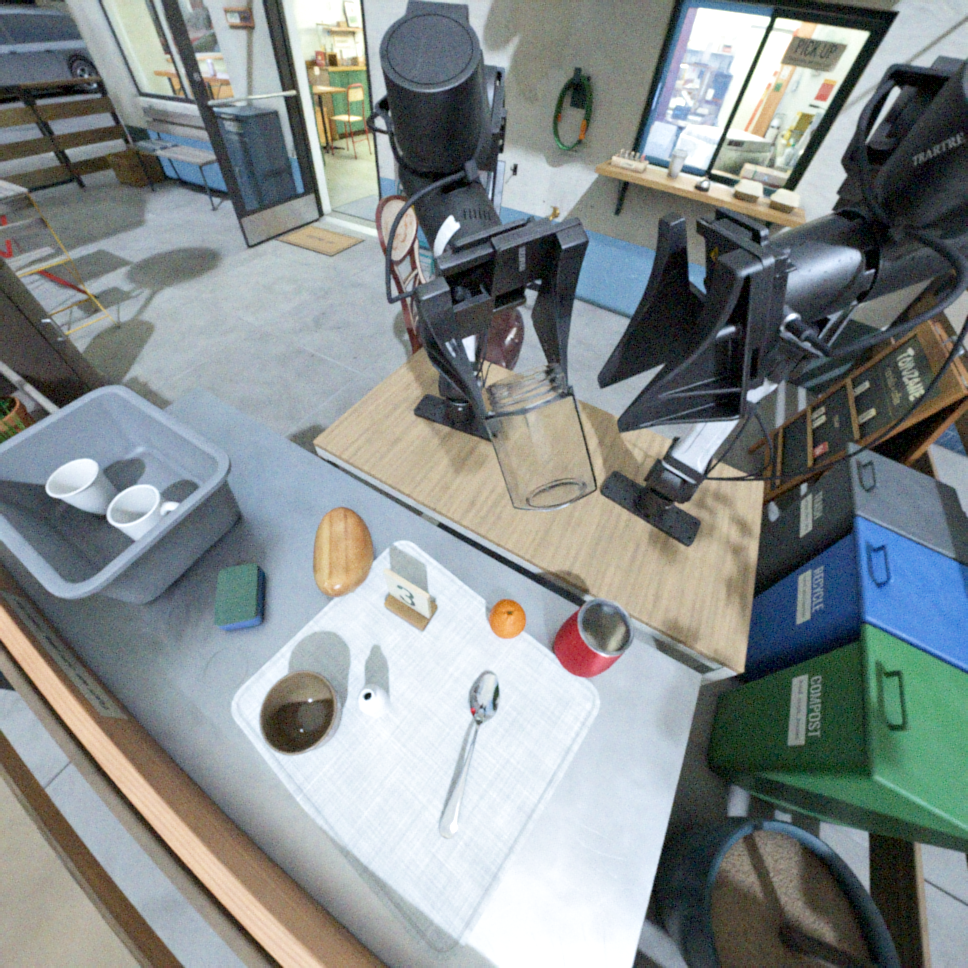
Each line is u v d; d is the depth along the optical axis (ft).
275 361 7.571
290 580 2.019
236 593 1.847
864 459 3.859
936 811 2.033
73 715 1.320
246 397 6.894
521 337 5.744
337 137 19.832
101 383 6.489
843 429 4.829
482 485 2.428
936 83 0.560
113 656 1.712
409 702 1.703
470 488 2.409
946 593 2.930
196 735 1.559
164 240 10.971
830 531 3.788
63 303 8.595
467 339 2.078
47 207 12.464
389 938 1.237
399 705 1.692
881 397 4.484
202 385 7.032
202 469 2.161
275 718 1.474
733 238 0.588
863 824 2.793
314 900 1.273
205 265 10.029
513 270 0.816
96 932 0.992
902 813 2.321
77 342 7.673
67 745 1.683
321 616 1.905
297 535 2.182
